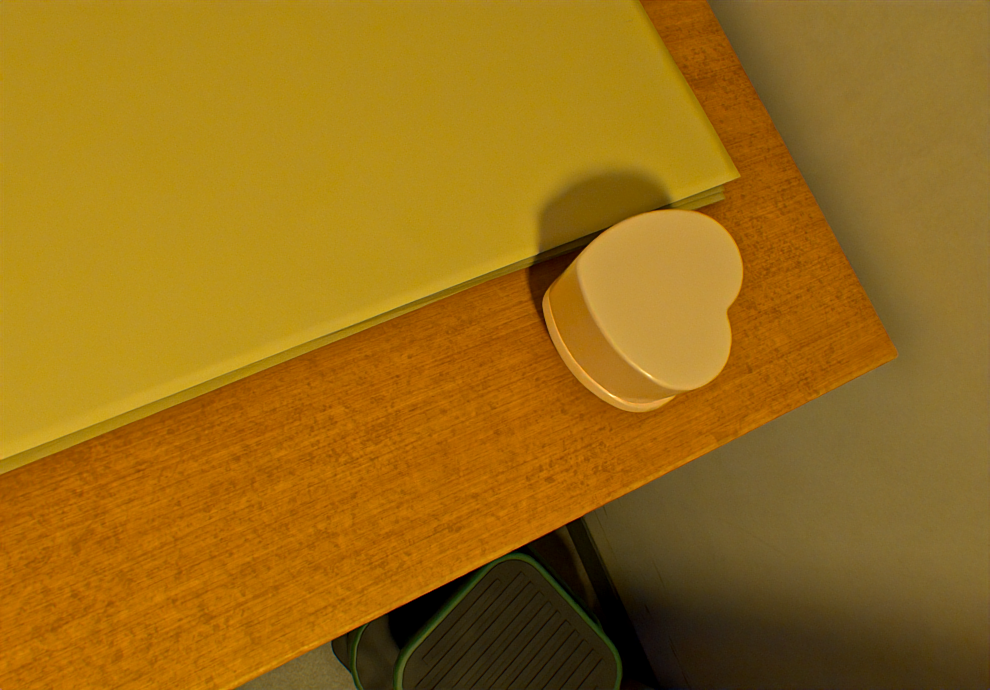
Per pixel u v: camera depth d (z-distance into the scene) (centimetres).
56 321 32.0
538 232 39.7
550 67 43.0
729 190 46.5
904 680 60.7
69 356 31.7
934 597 54.1
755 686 85.8
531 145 41.1
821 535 63.9
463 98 40.8
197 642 31.8
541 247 39.5
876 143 44.8
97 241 33.4
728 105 48.6
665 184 42.8
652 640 112.0
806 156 50.2
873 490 55.9
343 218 36.9
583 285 31.2
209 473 33.8
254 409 35.1
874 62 43.0
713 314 32.3
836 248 47.6
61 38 35.6
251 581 33.0
